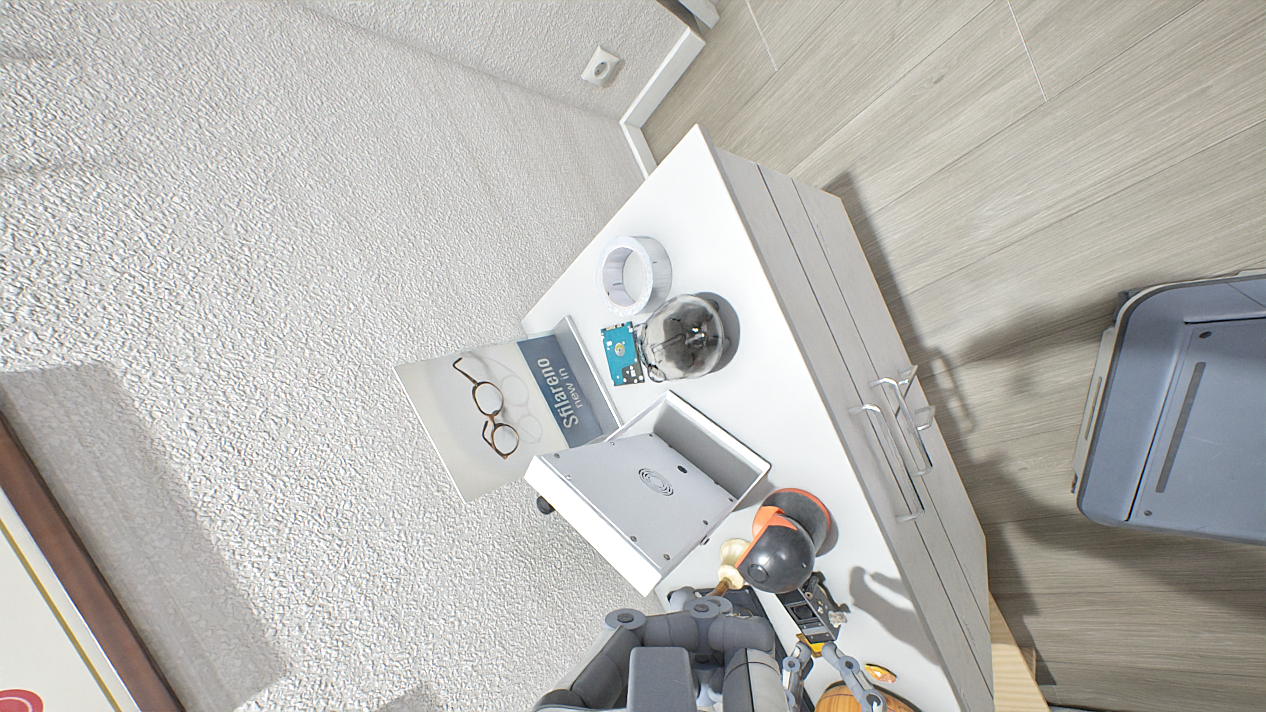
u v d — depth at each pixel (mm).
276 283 547
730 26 1098
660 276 540
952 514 875
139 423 429
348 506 533
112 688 368
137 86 505
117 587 391
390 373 614
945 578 691
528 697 620
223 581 439
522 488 711
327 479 526
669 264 553
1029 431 1019
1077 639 1114
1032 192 874
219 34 584
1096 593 1053
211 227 516
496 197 856
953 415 1104
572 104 1142
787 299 539
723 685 146
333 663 481
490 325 759
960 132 908
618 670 136
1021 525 1099
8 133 423
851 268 869
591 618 732
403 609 543
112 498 404
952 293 1015
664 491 518
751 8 1057
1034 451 1027
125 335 440
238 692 424
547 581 694
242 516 463
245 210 546
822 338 596
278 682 446
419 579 565
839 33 971
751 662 146
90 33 489
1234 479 686
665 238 548
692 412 616
